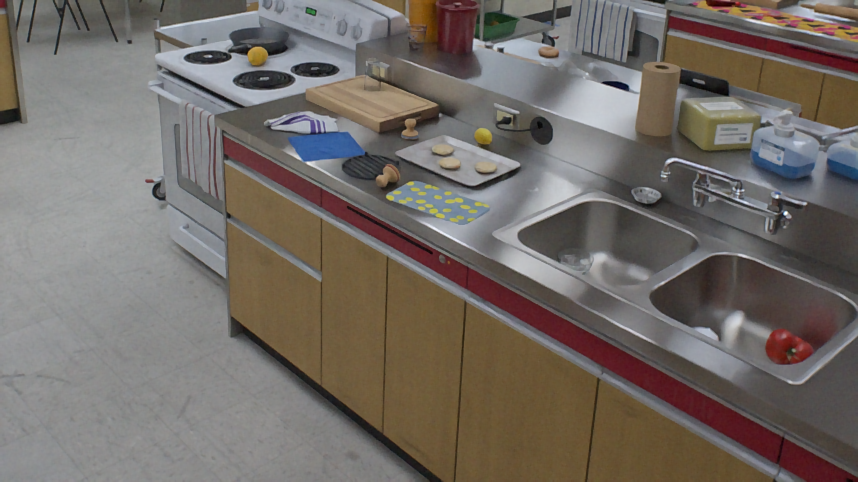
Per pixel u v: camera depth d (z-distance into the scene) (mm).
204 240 3915
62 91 6118
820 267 2319
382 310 2754
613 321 2066
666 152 2620
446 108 3262
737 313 2400
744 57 4758
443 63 3352
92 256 4097
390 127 3114
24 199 4609
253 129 3094
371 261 2742
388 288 2707
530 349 2315
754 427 1876
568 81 3193
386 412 2856
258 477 2855
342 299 2902
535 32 7114
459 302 2481
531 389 2344
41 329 3565
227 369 3358
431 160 2883
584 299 2148
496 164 2867
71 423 3066
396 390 2790
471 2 3510
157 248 4178
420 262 2569
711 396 1938
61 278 3918
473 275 2415
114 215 4471
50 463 2891
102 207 4548
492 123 3109
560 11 8263
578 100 3010
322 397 3223
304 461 2925
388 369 2798
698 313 2378
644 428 2094
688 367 1938
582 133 2830
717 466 1966
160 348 3468
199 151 3630
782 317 2318
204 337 3541
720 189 2446
